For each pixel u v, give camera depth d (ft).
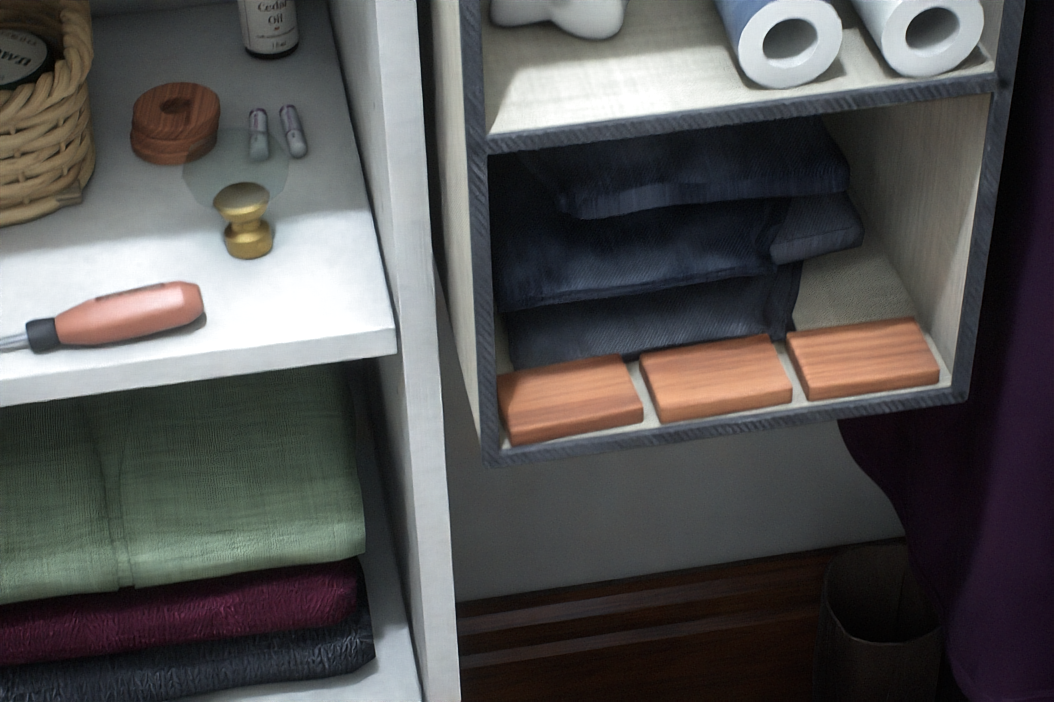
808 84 3.197
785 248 3.717
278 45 4.281
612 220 3.708
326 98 4.200
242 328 3.664
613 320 3.725
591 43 3.299
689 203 3.631
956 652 4.233
